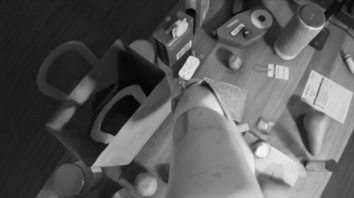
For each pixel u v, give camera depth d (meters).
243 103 0.623
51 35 1.742
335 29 0.673
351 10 0.483
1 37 1.775
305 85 0.641
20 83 1.672
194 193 0.149
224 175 0.159
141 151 0.628
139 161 0.623
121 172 0.619
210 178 0.157
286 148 0.609
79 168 0.508
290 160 0.601
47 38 1.738
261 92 0.643
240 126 0.627
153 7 1.738
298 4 0.692
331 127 0.613
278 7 0.697
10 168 1.542
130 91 0.319
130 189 0.609
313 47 0.661
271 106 0.634
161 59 0.660
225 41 0.660
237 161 0.183
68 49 0.328
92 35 1.717
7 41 1.762
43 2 1.818
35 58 1.708
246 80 0.653
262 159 0.606
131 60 0.516
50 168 1.528
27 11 1.811
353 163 1.428
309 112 0.580
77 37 1.722
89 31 1.726
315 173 0.591
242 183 0.154
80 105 0.459
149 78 0.559
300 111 0.627
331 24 0.677
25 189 1.506
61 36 1.733
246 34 0.627
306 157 0.601
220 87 0.644
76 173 0.505
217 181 0.152
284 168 0.598
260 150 0.575
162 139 0.631
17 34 1.768
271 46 0.670
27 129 1.594
